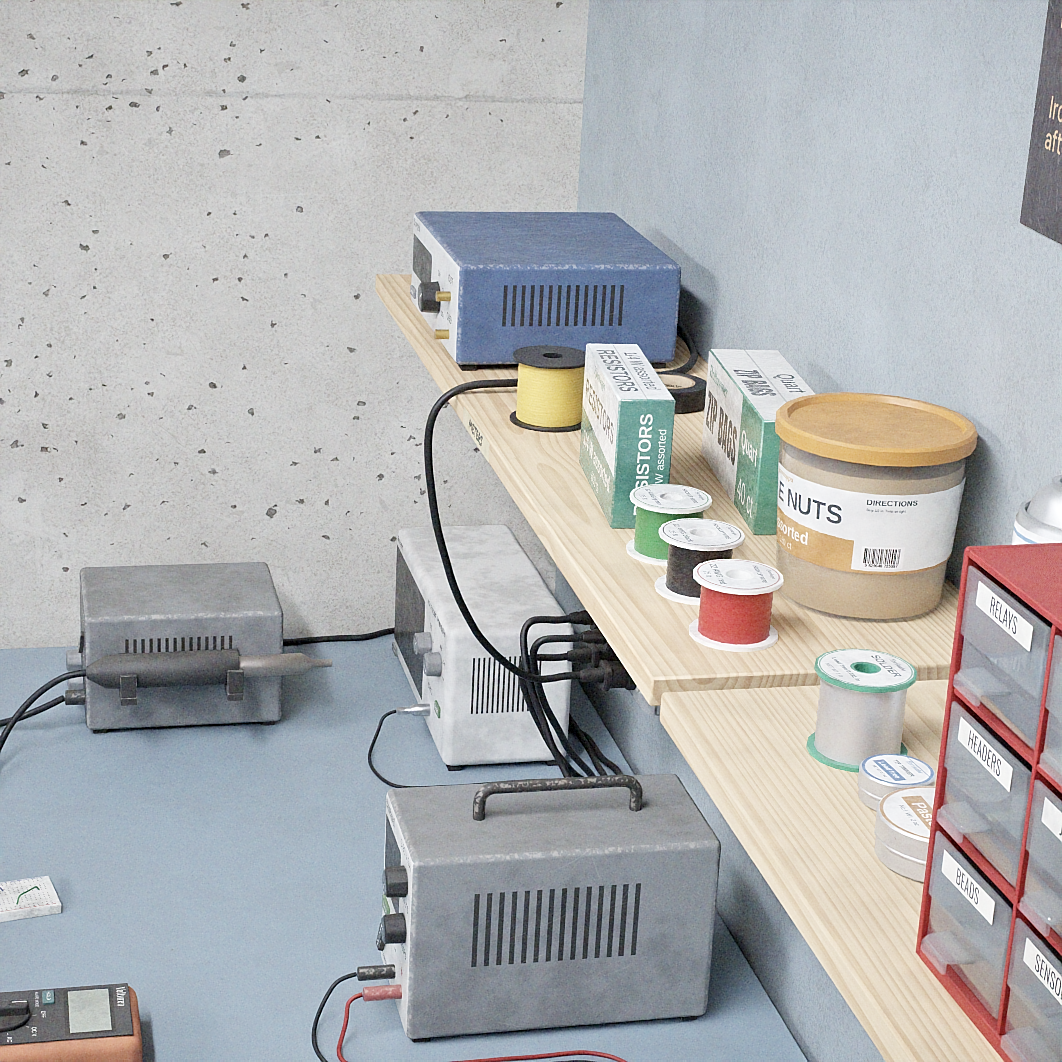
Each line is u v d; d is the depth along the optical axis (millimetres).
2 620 2463
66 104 2292
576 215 2115
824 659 1218
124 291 2371
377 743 2280
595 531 1550
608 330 1939
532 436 1756
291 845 2061
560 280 1914
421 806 1784
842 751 1204
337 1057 1734
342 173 2381
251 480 2474
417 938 1719
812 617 1415
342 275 2419
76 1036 1670
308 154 2366
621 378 1576
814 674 1333
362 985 1836
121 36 2282
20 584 2453
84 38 2274
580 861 1729
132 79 2299
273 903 1957
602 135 2340
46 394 2389
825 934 1036
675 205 2090
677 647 1356
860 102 1631
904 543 1390
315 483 2492
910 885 1083
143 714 2263
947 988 988
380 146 2381
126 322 2382
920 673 1350
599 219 2103
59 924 1904
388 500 2518
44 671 2409
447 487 2529
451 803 1792
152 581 2319
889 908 1060
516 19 2368
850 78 1649
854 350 1655
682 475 1681
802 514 1405
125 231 2350
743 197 1896
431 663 2200
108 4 2269
